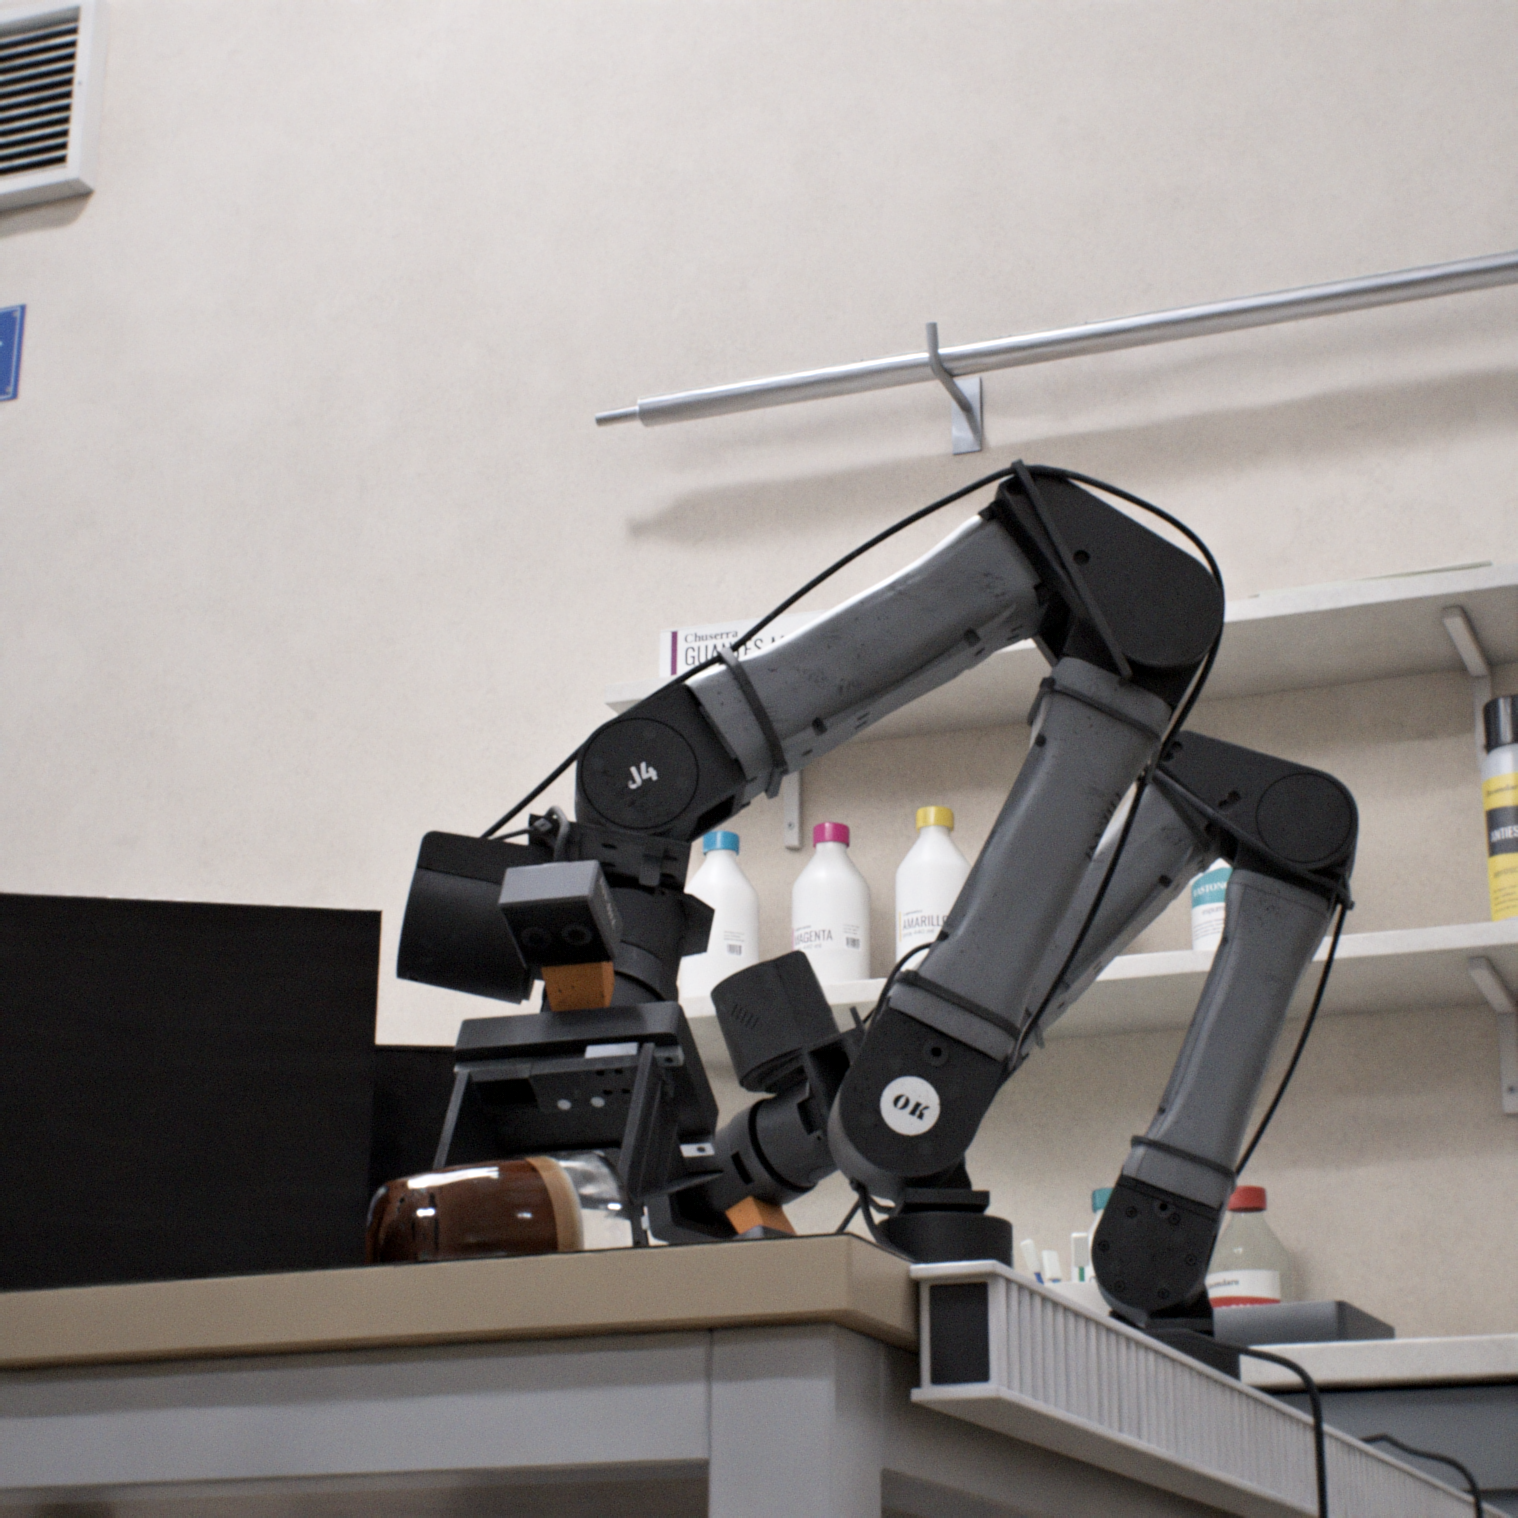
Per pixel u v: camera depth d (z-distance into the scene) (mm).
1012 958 1381
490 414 3249
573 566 3151
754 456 3114
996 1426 1056
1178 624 1424
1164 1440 1159
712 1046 2831
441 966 1370
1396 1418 2162
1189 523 2914
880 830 2931
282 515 3307
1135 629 1421
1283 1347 2189
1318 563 2854
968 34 3179
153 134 3545
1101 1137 2756
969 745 2925
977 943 1382
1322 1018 2717
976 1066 1362
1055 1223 2746
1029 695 2837
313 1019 1152
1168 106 3066
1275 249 2972
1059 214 3072
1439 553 2814
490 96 3383
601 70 3338
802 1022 1773
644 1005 1305
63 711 3331
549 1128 1320
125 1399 1061
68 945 1147
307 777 3189
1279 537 2876
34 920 1148
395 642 3202
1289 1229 2669
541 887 1301
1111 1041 2781
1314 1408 1285
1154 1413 1151
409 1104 1365
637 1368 991
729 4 3303
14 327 3527
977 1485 1077
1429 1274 2613
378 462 3283
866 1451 983
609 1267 995
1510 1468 2124
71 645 3356
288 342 3378
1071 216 3067
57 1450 1065
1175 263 3007
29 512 3436
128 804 3261
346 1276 1031
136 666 3314
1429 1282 2611
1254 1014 1740
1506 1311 2581
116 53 3605
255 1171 1130
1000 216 3097
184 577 3329
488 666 3151
